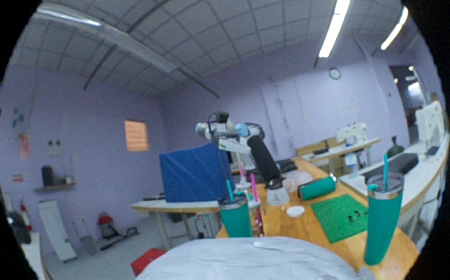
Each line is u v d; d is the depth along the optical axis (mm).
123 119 2965
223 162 1105
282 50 2961
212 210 893
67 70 1569
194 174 1090
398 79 3181
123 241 1688
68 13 377
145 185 3140
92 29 743
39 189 920
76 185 1646
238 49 2865
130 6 1182
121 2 1042
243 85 3351
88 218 1654
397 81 3326
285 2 1600
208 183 1029
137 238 1816
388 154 930
